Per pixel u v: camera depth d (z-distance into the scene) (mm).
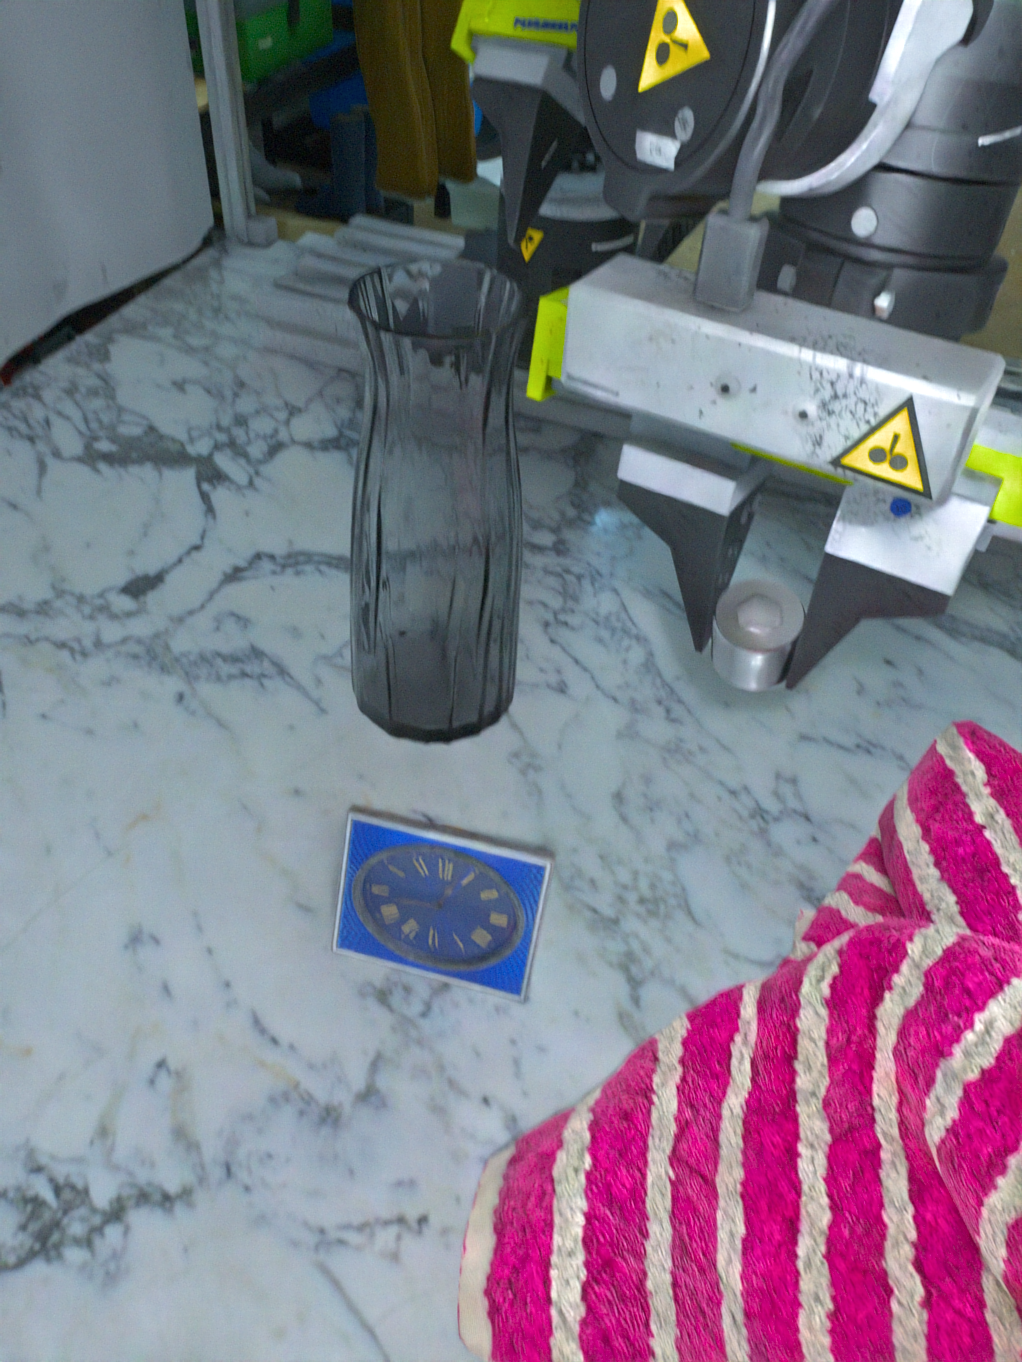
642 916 437
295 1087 378
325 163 3115
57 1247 338
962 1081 326
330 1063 385
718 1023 386
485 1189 347
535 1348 303
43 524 596
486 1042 395
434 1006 404
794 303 228
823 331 218
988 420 283
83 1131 363
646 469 323
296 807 466
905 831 404
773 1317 331
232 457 653
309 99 3158
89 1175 353
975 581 609
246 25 2030
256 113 2116
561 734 506
